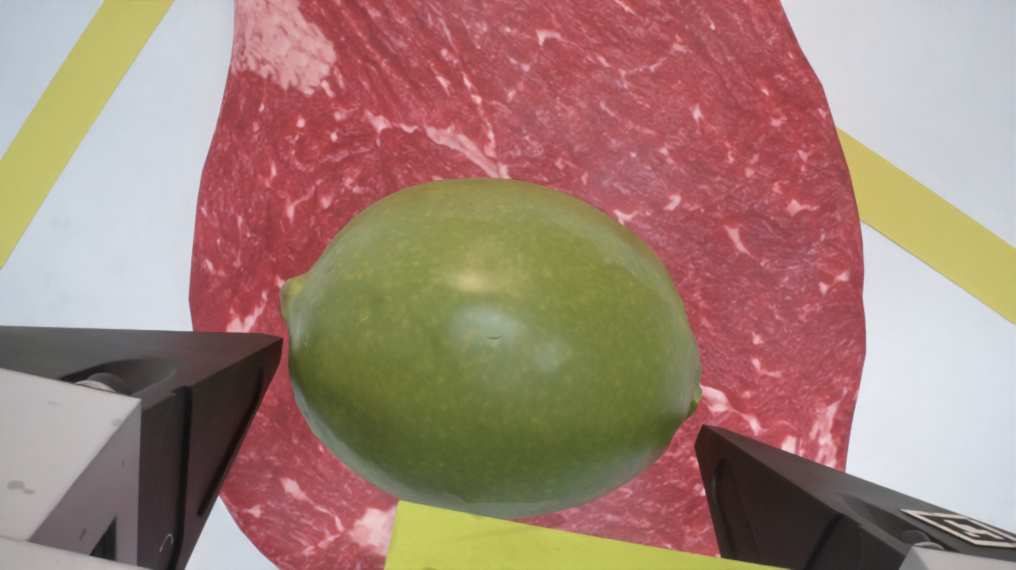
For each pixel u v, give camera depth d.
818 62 0.211
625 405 0.111
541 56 0.194
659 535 0.191
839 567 0.090
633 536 0.191
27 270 0.212
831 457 0.192
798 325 0.192
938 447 0.207
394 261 0.110
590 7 0.195
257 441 0.191
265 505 0.191
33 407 0.064
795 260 0.192
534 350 0.105
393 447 0.109
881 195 0.209
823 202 0.193
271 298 0.194
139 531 0.076
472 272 0.107
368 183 0.194
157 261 0.212
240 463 0.191
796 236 0.193
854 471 0.207
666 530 0.191
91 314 0.211
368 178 0.194
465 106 0.194
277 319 0.194
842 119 0.210
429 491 0.113
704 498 0.191
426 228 0.113
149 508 0.078
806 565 0.096
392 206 0.121
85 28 0.214
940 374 0.208
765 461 0.116
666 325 0.117
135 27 0.213
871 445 0.208
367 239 0.116
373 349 0.107
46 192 0.212
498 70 0.195
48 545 0.055
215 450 0.102
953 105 0.210
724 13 0.195
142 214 0.212
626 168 0.192
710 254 0.191
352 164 0.194
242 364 0.107
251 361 0.113
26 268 0.212
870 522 0.098
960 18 0.211
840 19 0.211
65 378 0.076
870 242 0.209
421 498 0.116
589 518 0.191
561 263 0.111
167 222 0.212
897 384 0.208
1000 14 0.211
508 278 0.107
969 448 0.207
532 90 0.194
